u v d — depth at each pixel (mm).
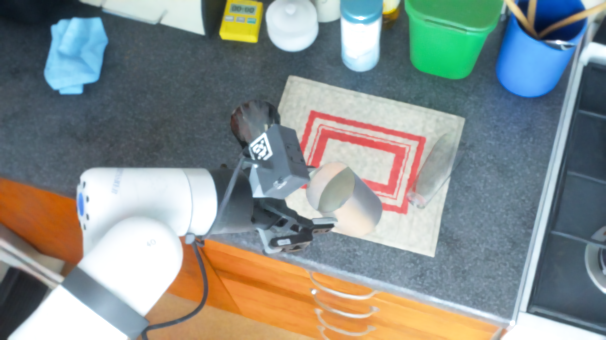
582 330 1106
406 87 1250
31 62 1269
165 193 712
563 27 1194
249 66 1265
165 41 1284
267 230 795
